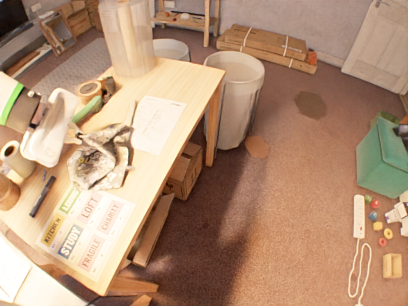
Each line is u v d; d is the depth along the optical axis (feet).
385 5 5.075
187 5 8.258
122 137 2.007
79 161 1.832
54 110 1.480
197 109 2.438
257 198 4.358
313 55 7.091
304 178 4.686
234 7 7.739
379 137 4.095
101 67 7.047
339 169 4.872
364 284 3.216
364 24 5.937
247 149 5.106
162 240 3.753
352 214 4.157
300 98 6.406
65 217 1.594
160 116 2.347
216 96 3.170
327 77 7.382
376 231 3.896
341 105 6.407
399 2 4.749
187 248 3.693
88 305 1.393
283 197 4.388
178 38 8.510
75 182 1.716
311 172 4.790
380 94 7.135
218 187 4.475
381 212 4.171
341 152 5.201
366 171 4.206
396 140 3.784
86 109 2.194
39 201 1.608
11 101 1.110
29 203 1.628
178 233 3.853
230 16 8.105
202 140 5.204
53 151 1.402
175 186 3.833
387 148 3.643
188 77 2.812
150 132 2.203
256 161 4.911
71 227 1.549
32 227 1.500
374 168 3.923
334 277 3.367
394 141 3.757
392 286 3.121
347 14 6.277
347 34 6.849
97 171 1.795
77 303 1.396
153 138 2.157
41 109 5.695
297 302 3.127
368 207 4.255
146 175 1.901
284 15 7.306
